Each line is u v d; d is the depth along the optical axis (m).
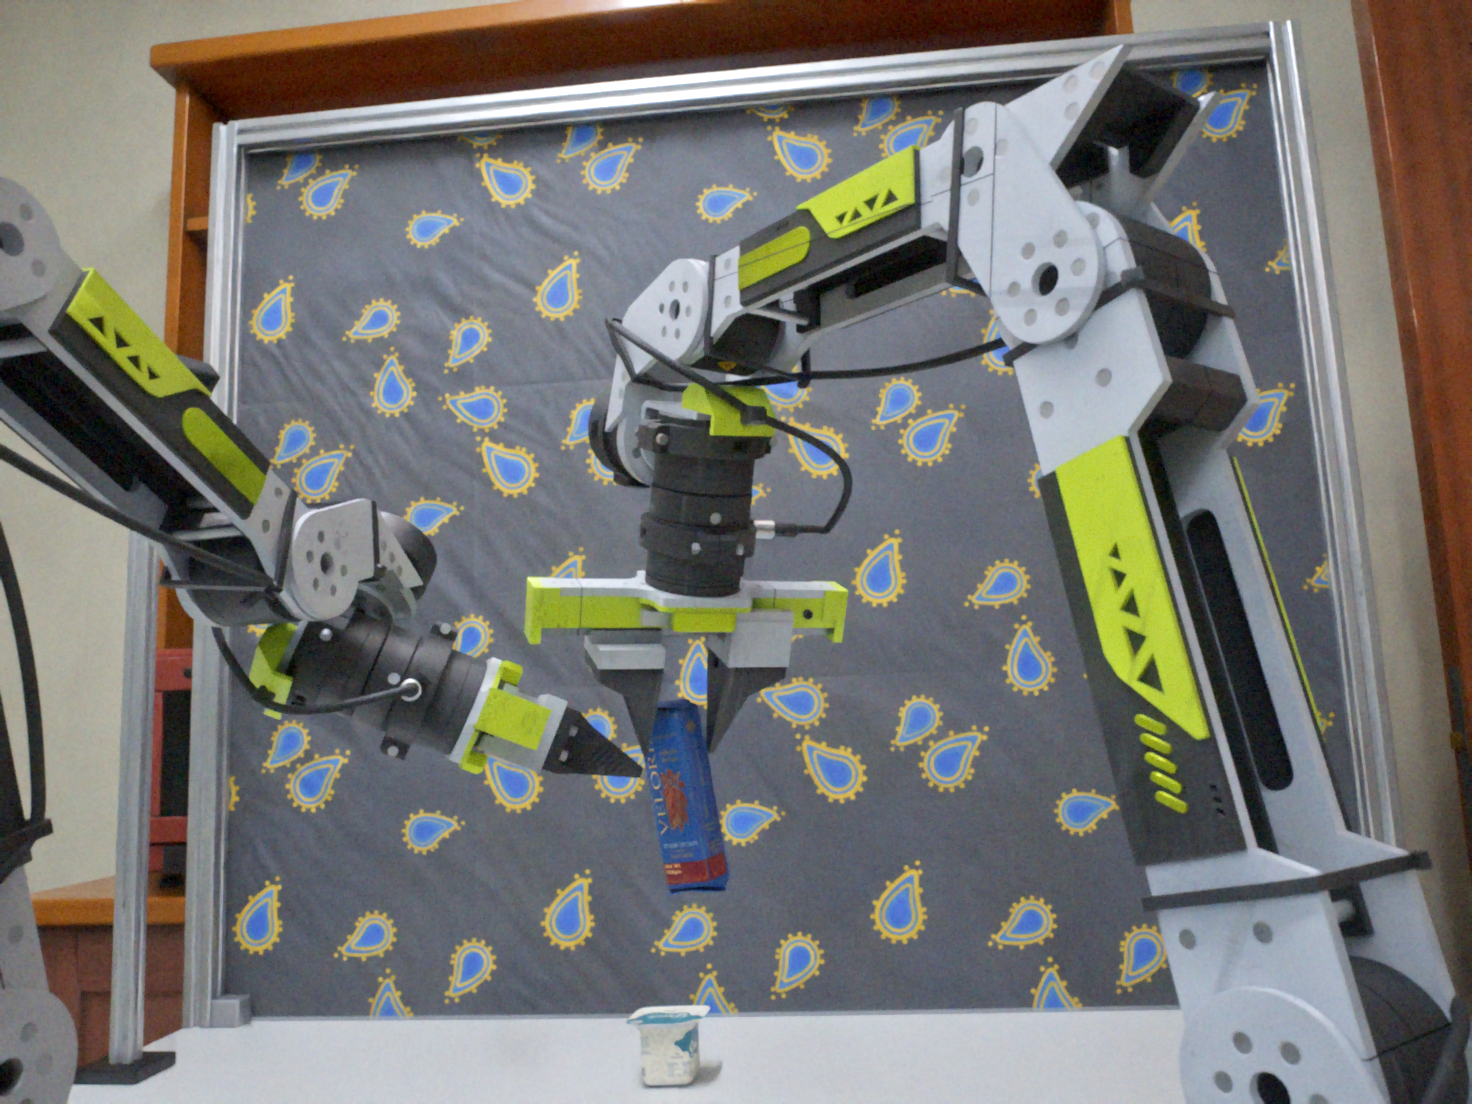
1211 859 0.328
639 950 1.110
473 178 1.254
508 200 1.245
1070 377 0.380
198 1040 1.072
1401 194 1.393
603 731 1.146
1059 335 0.379
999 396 1.154
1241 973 0.318
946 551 1.136
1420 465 1.372
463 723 0.600
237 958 1.151
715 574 0.607
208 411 0.482
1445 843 1.511
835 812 1.110
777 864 1.108
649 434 0.592
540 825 1.139
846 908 1.095
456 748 0.597
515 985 1.117
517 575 1.180
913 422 1.160
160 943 1.245
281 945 1.148
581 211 1.234
